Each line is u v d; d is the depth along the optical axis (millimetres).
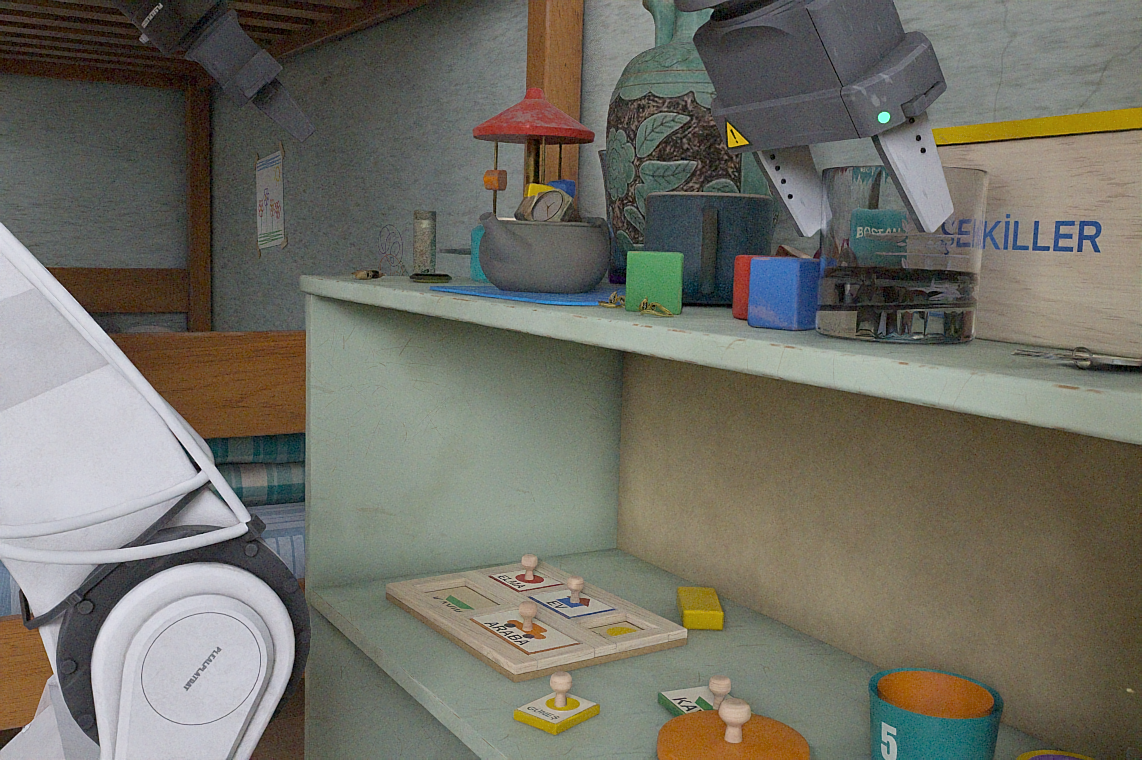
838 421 1071
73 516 639
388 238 2048
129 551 597
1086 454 850
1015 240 587
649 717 910
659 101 991
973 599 944
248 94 1038
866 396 1039
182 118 3140
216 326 3143
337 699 1243
